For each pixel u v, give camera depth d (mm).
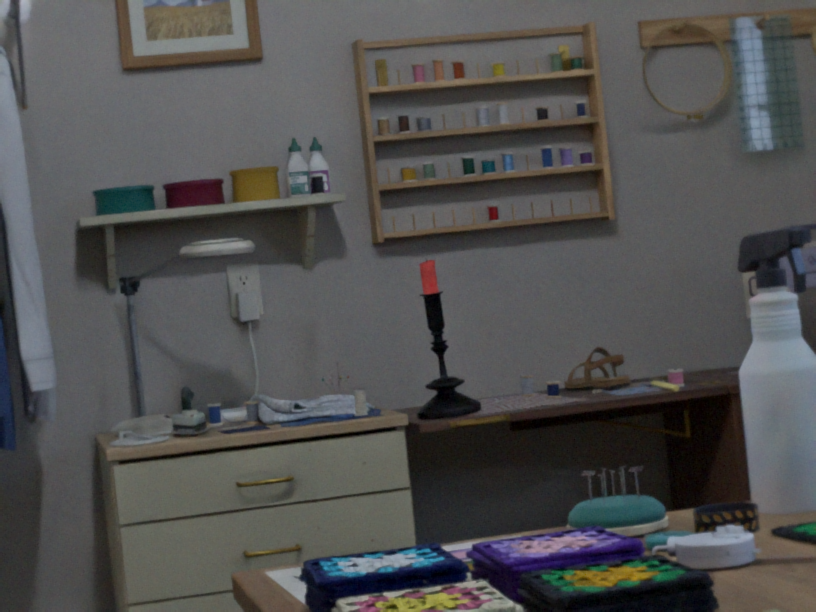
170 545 3395
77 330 3814
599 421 3793
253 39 3875
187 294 3864
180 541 3399
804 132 4170
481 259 4004
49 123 3803
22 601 3788
